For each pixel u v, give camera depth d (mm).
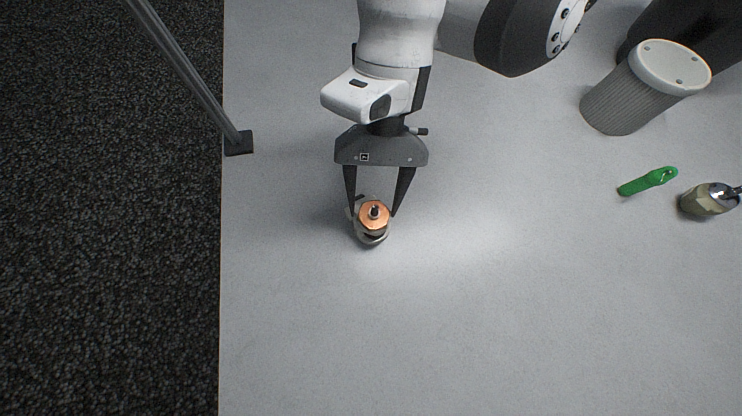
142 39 1939
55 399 1078
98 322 1197
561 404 409
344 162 340
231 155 552
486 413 399
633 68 530
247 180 534
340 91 251
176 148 1584
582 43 772
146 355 1156
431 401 402
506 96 669
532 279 485
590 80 710
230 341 419
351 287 462
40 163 1496
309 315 440
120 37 1935
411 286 468
